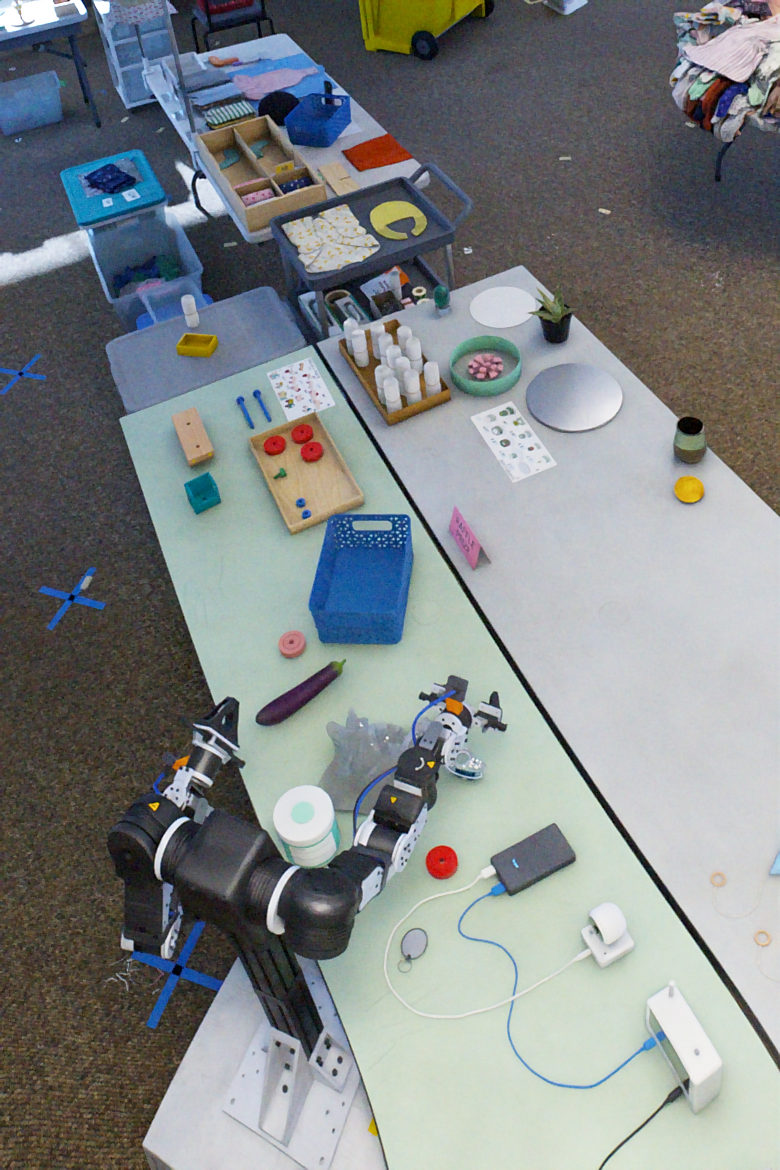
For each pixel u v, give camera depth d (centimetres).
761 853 188.7
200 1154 176.7
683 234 497.6
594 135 589.3
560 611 240.2
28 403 432.2
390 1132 155.8
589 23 730.5
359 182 416.3
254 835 151.3
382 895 188.3
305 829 190.2
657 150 568.7
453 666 230.3
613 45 694.5
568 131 596.0
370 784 178.2
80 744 298.2
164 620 335.2
